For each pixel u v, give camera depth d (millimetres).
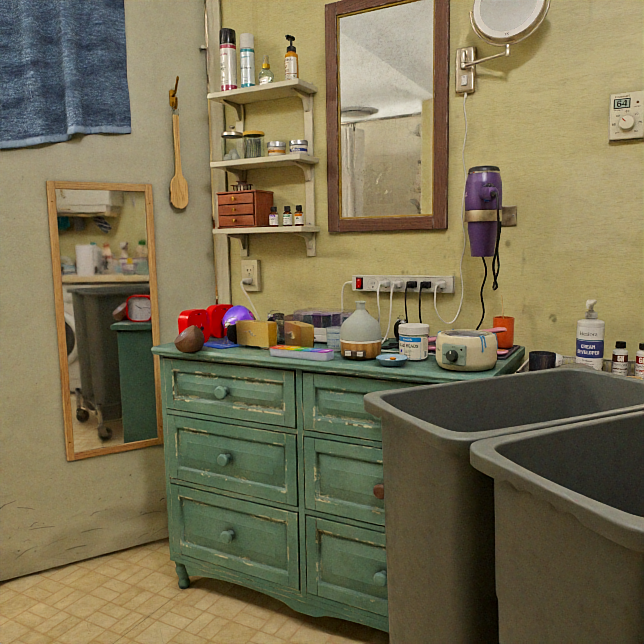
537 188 1690
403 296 1923
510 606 718
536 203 1696
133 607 1867
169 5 2087
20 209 1918
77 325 2036
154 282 2147
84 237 2019
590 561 595
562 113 1636
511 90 1691
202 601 1892
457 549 825
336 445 1591
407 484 908
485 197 1489
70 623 1792
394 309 1944
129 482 2190
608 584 580
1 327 1925
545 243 1697
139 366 2158
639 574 554
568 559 619
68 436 2052
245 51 1988
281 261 2130
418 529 892
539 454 785
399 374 1458
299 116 2025
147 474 2221
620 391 1097
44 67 1898
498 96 1710
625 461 860
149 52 2070
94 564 2124
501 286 1771
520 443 767
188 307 2234
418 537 894
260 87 1923
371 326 1566
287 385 1643
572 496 590
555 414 1172
